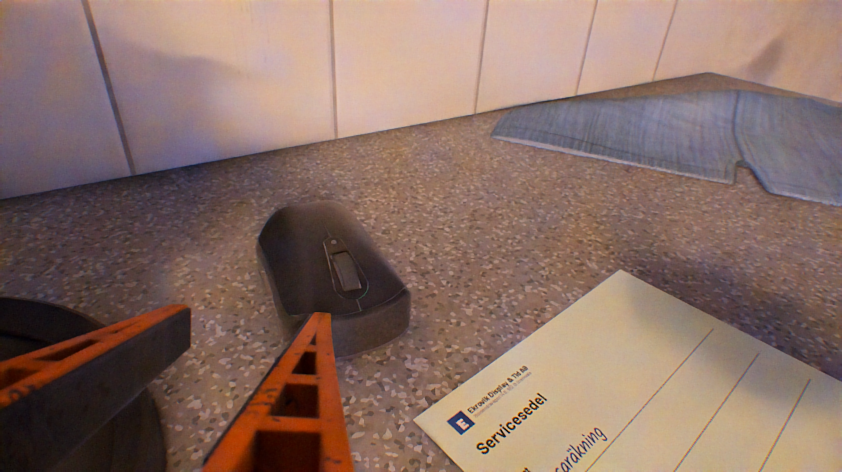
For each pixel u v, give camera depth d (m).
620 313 0.228
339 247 0.204
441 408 0.177
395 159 0.371
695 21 0.615
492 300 0.232
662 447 0.168
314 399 0.074
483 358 0.200
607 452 0.165
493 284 0.243
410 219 0.294
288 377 0.075
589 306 0.231
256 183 0.325
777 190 0.349
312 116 0.378
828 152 0.424
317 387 0.073
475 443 0.165
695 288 0.248
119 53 0.289
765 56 0.784
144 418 0.142
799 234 0.301
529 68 0.488
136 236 0.264
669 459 0.164
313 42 0.352
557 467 0.159
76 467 0.135
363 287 0.193
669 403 0.184
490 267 0.255
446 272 0.249
